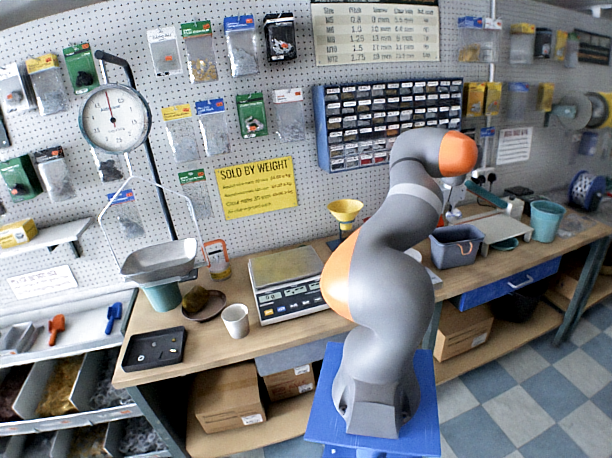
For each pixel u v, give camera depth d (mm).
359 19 1160
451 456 1291
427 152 744
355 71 1255
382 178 1511
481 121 1533
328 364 892
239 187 1326
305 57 1178
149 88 1067
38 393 1159
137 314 1133
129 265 988
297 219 1475
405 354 599
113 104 748
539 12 1347
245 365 1492
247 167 1300
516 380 1593
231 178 1300
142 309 1159
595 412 1289
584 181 1557
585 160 1927
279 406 1443
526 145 1688
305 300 1048
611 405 1291
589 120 1429
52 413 1099
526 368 1649
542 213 1224
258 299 1054
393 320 547
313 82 1230
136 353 941
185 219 1321
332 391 794
